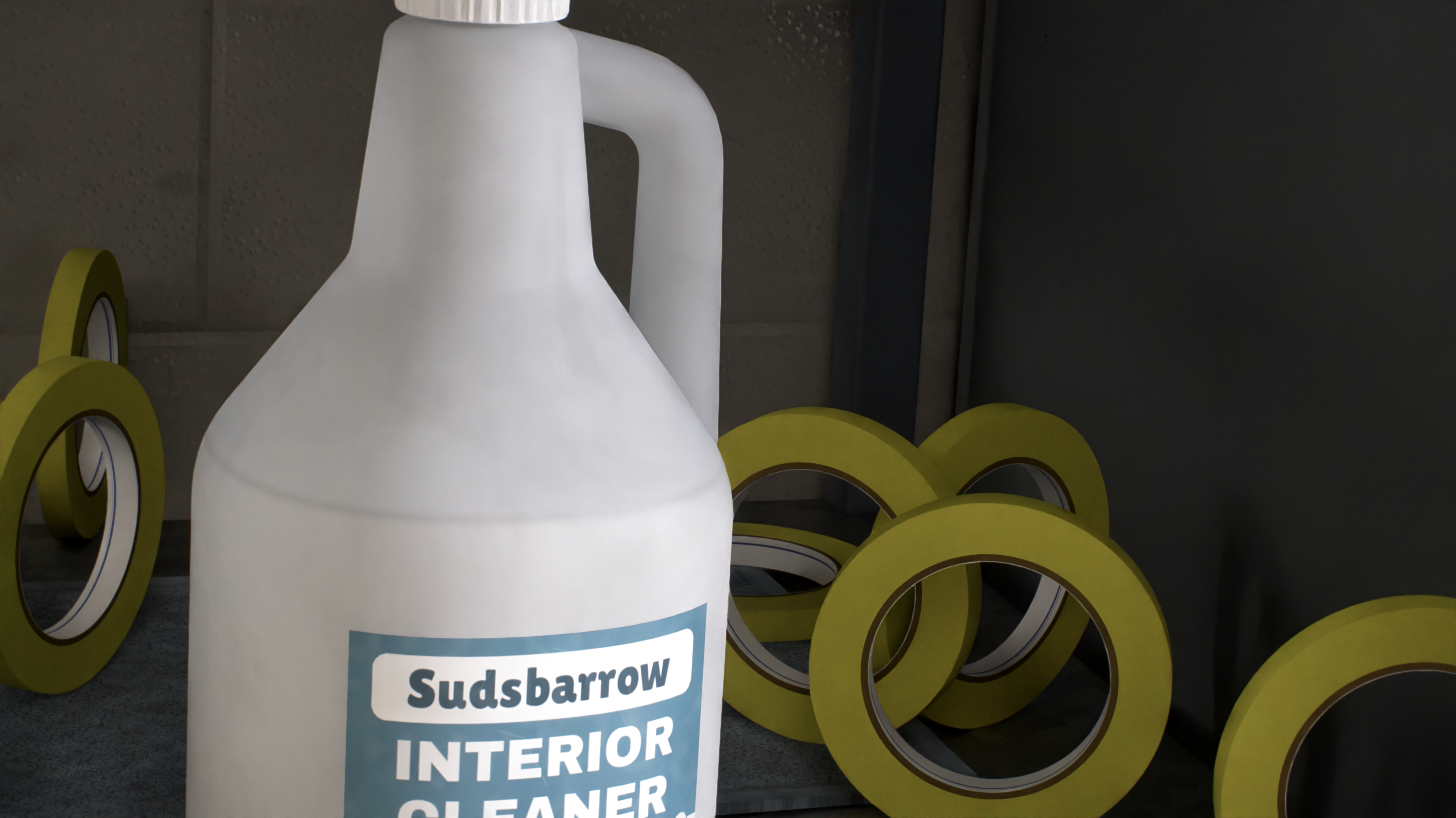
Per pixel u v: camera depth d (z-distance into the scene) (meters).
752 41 1.460
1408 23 1.114
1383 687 1.140
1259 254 1.220
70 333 1.302
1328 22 1.166
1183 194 1.278
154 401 1.422
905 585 1.077
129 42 1.381
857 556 1.077
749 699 1.174
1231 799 0.999
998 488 1.460
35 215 1.388
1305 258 1.186
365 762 0.889
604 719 0.900
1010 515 1.067
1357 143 1.148
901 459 1.129
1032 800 1.089
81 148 1.386
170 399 1.424
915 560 1.075
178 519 1.438
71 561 1.331
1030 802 1.089
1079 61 1.368
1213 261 1.255
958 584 1.129
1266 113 1.212
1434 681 1.107
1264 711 0.992
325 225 1.425
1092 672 1.272
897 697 1.147
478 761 0.889
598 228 1.461
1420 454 1.112
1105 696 1.246
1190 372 1.276
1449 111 1.090
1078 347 1.375
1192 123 1.270
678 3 1.446
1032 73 1.414
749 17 1.457
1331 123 1.166
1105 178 1.346
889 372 1.444
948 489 1.134
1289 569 1.203
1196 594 1.276
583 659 0.892
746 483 1.157
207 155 1.404
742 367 1.497
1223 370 1.250
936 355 1.524
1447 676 1.099
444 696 0.883
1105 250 1.348
